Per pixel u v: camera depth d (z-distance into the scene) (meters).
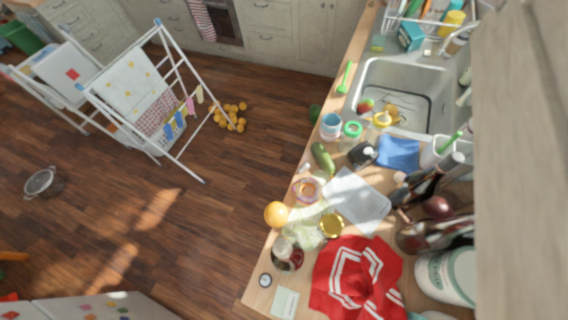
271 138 1.957
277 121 2.055
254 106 2.183
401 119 1.051
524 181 0.134
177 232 1.588
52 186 1.786
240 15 2.032
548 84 0.143
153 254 1.521
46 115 2.400
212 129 2.074
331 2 1.636
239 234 1.543
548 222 0.111
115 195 1.793
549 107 0.133
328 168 0.715
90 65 1.710
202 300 1.352
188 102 1.491
